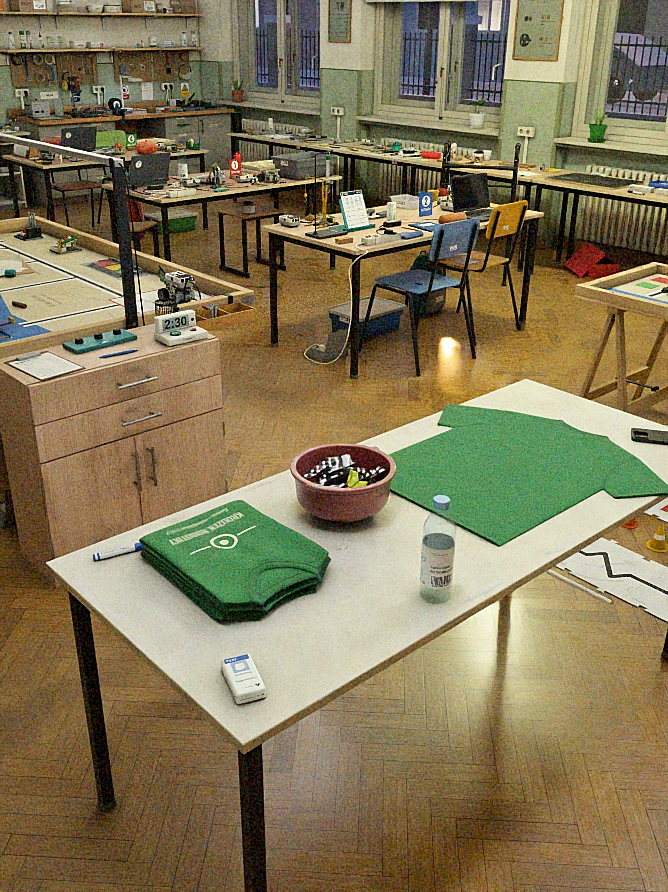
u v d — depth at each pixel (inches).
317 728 98.05
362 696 102.74
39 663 107.61
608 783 91.24
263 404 180.72
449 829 85.90
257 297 250.55
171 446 125.93
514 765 93.36
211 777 91.59
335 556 77.32
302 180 259.52
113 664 107.54
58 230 191.44
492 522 82.41
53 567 75.46
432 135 336.72
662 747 95.83
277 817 87.05
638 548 132.13
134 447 121.74
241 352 208.94
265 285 261.96
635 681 105.41
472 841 84.66
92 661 80.17
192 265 282.72
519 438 99.10
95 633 112.94
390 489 87.93
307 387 189.27
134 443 121.52
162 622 68.68
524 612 117.59
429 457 94.62
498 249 305.58
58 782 90.85
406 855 83.19
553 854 83.40
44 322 138.81
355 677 63.12
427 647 110.87
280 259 277.51
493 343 216.05
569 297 252.73
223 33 407.75
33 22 366.18
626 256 289.87
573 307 243.87
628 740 96.73
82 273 165.73
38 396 109.63
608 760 94.09
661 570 126.53
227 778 91.49
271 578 71.02
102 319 140.40
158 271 151.33
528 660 108.75
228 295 143.78
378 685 104.46
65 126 361.37
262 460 157.70
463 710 100.77
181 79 417.51
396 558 77.10
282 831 85.55
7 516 135.69
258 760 60.58
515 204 206.82
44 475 113.84
